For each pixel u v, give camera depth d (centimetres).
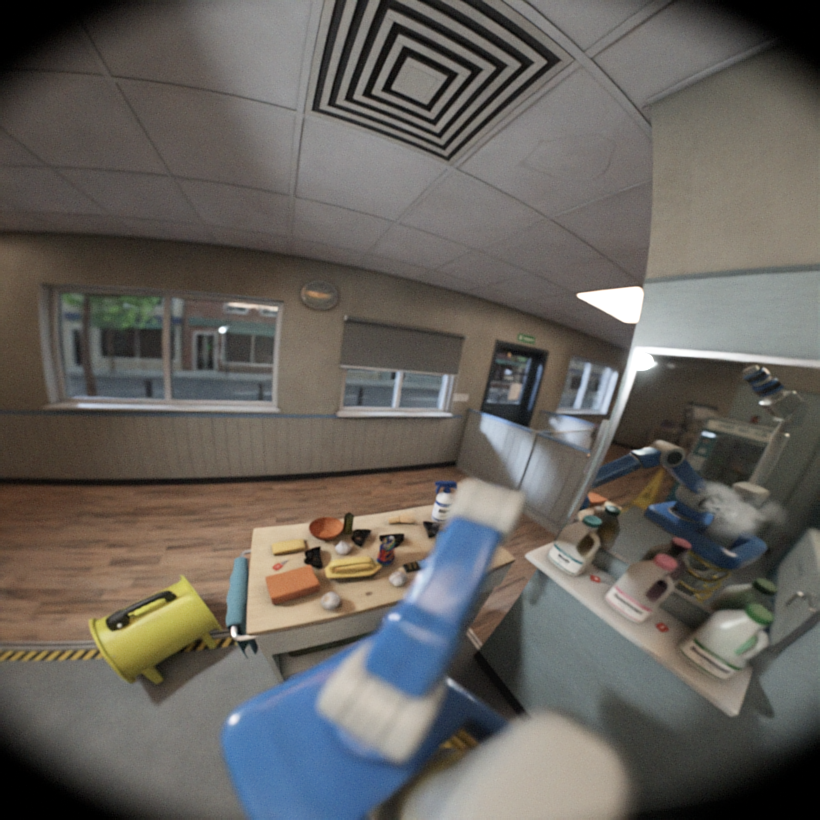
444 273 217.4
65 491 154.2
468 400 325.0
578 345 390.2
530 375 380.1
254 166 80.6
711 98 24.2
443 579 26.5
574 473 198.2
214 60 30.6
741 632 23.0
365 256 191.5
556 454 215.2
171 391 198.6
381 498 247.4
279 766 13.5
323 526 86.6
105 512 147.8
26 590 70.1
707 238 36.8
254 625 45.4
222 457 221.9
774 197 24.4
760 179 25.0
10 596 63.0
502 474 272.7
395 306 247.6
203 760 36.3
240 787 10.4
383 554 71.0
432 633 21.4
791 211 23.0
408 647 20.6
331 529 86.2
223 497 206.5
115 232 126.7
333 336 232.7
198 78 35.1
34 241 103.7
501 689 76.5
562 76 34.1
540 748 9.3
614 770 6.9
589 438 321.4
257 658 81.6
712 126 27.2
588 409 486.6
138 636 58.1
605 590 48.8
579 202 88.6
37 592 72.2
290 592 54.1
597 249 126.9
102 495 165.2
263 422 229.6
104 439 170.6
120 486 184.1
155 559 122.5
